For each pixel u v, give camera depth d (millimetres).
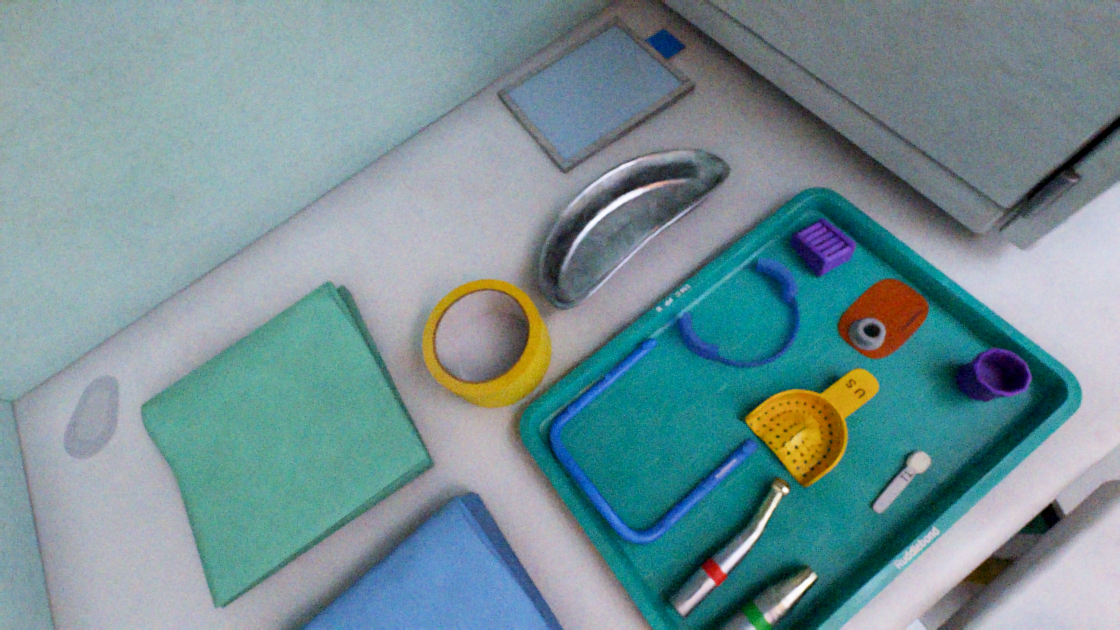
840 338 415
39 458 502
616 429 417
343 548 421
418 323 489
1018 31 306
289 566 423
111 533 460
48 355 516
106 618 432
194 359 515
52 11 338
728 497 385
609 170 474
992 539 354
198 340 523
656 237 481
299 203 557
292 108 477
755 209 475
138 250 491
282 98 465
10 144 376
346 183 570
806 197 447
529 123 548
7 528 452
